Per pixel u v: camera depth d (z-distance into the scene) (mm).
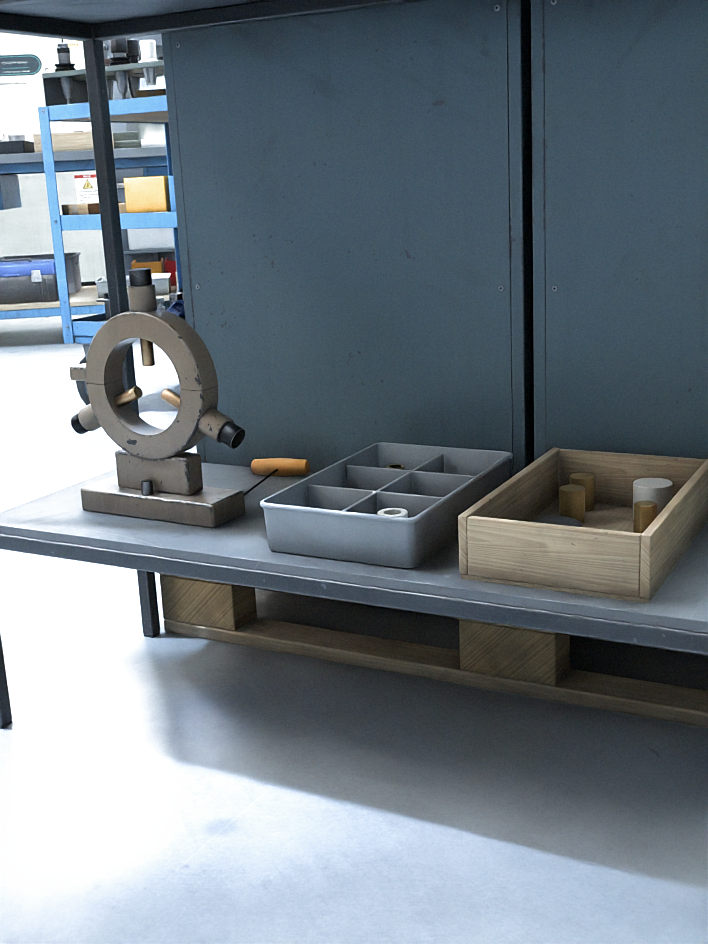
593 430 1471
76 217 3480
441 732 1507
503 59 1406
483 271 1488
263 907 1165
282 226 1611
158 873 1231
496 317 1495
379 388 1603
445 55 1439
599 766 1403
